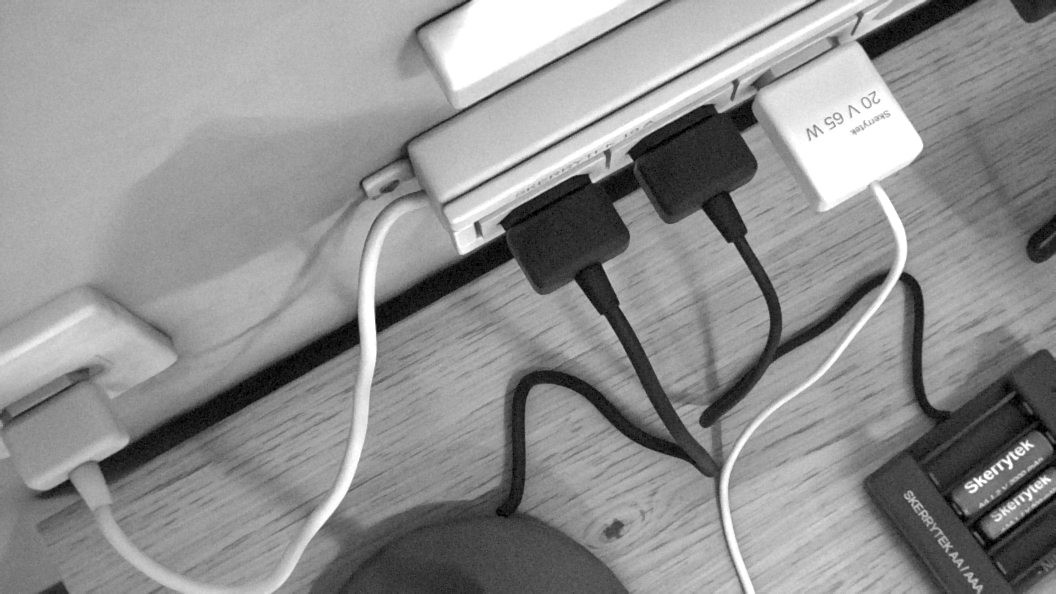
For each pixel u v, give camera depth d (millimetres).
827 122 565
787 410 740
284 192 530
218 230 529
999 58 768
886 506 711
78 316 504
